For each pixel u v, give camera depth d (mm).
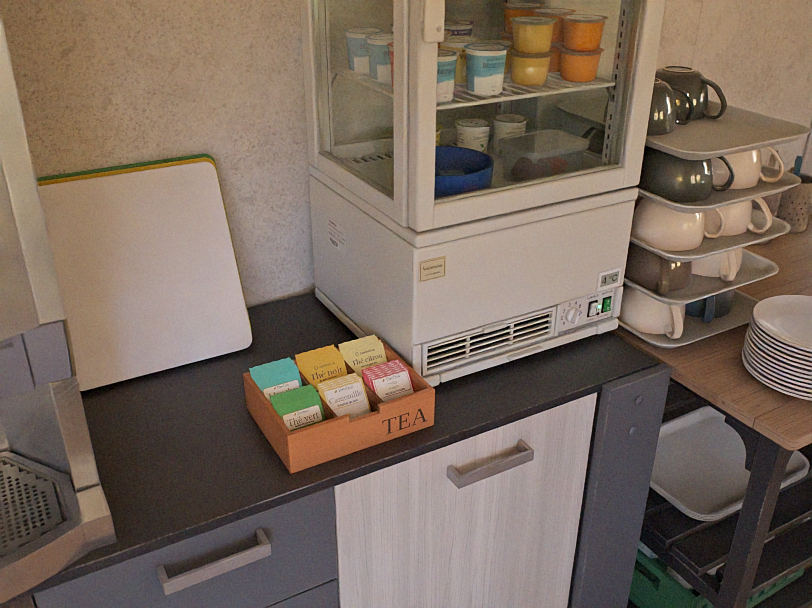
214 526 1020
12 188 768
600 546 1465
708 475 1676
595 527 1431
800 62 2083
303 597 1162
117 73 1266
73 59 1226
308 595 1166
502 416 1214
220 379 1302
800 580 1859
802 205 1855
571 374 1320
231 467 1105
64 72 1227
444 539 1270
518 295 1277
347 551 1169
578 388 1283
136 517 1016
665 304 1431
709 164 1318
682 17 1592
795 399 1274
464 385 1289
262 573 1102
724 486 1645
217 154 1402
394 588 1258
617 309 1414
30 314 824
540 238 1250
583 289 1349
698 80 1439
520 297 1282
